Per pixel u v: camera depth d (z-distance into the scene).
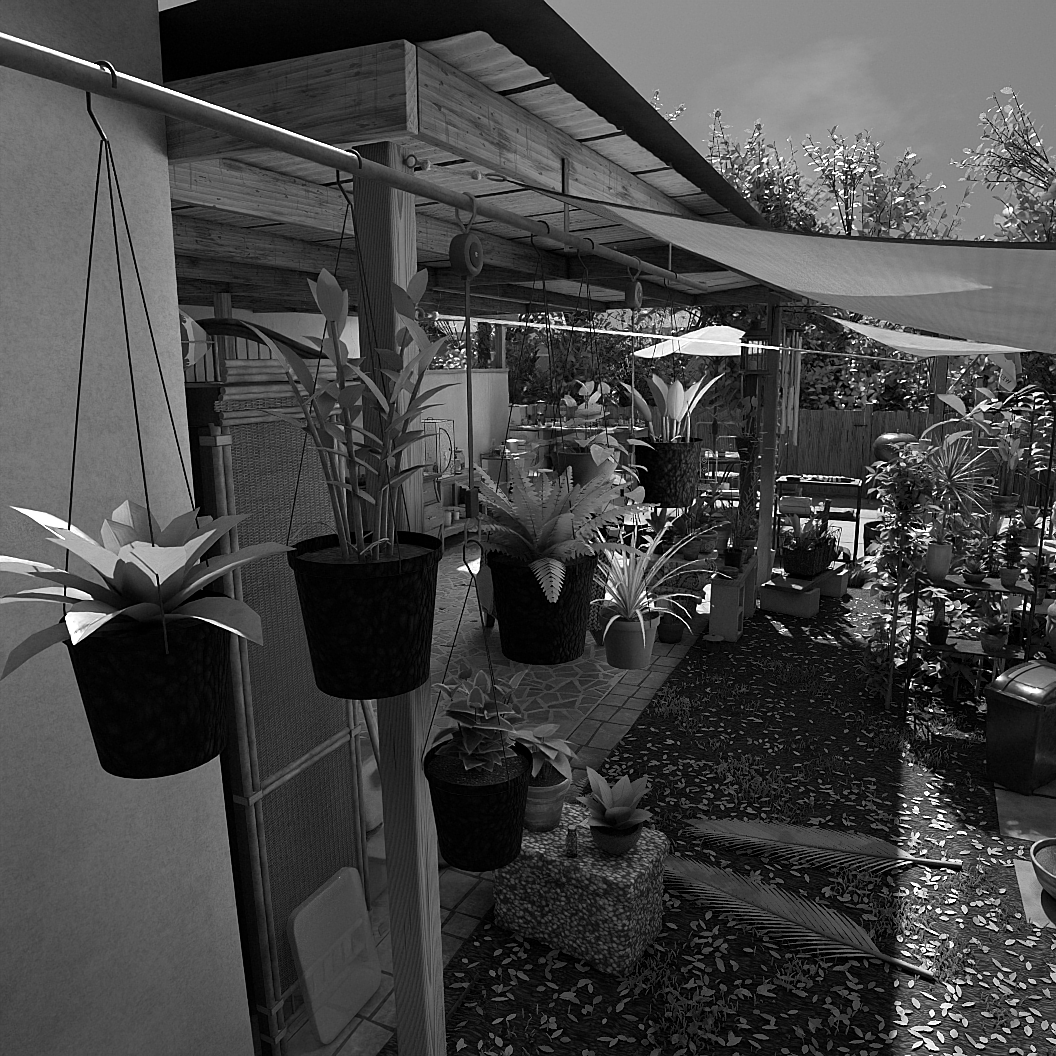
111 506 1.578
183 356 2.254
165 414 1.680
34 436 1.420
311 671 2.184
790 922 2.662
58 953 1.525
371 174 1.096
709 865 2.987
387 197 1.493
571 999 2.352
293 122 1.486
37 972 1.485
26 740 1.444
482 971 2.484
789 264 1.773
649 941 2.573
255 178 2.347
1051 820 3.226
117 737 0.783
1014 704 3.378
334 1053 2.174
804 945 2.571
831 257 1.529
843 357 13.424
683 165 2.921
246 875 2.032
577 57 1.866
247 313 9.061
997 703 3.467
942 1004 2.295
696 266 4.135
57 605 1.486
